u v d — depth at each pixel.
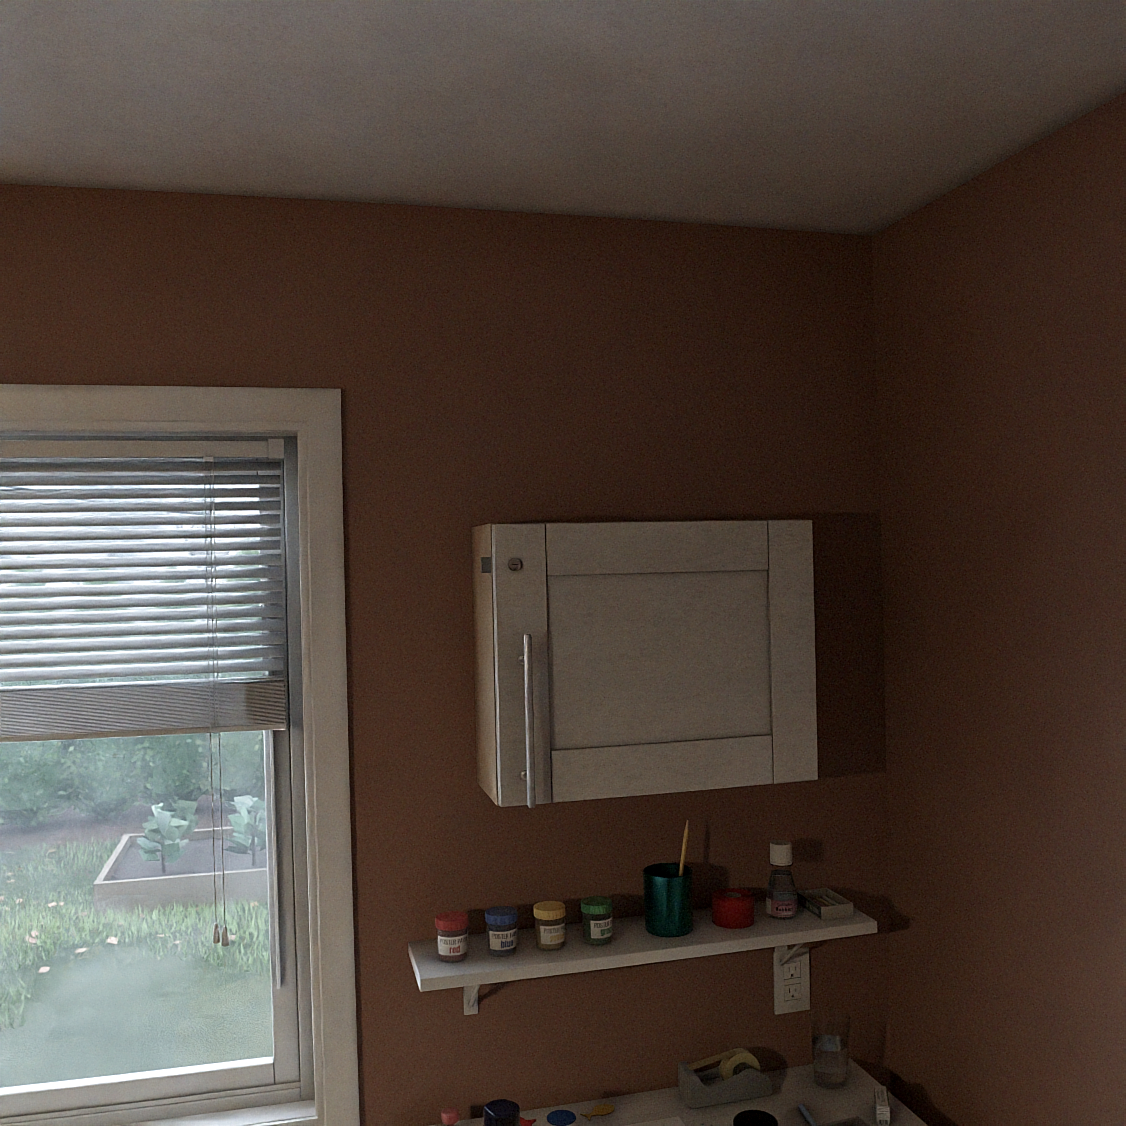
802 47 1.179
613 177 1.578
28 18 1.066
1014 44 1.175
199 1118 1.612
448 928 1.566
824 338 1.864
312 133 1.387
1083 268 1.382
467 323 1.700
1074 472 1.409
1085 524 1.392
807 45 1.174
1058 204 1.424
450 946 1.566
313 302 1.637
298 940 1.667
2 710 1.518
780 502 1.838
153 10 1.062
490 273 1.710
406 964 1.661
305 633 1.618
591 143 1.446
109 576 1.565
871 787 1.877
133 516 1.585
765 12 1.100
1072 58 1.209
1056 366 1.438
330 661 1.622
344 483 1.646
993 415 1.573
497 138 1.421
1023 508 1.512
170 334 1.582
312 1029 1.670
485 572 1.531
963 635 1.657
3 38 1.104
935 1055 1.743
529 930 1.701
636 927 1.703
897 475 1.832
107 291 1.560
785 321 1.845
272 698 1.617
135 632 1.572
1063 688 1.438
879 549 1.887
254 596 1.623
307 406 1.618
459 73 1.227
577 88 1.274
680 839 1.782
